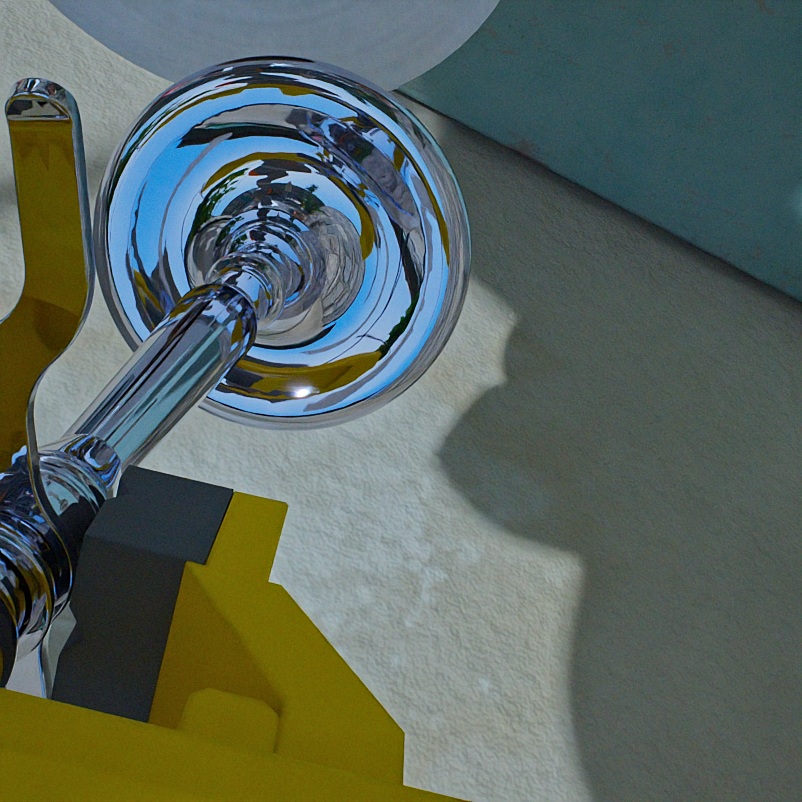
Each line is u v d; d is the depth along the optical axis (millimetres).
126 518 92
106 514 92
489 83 530
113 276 217
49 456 102
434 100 543
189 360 140
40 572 89
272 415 224
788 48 487
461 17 245
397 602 415
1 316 406
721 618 478
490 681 415
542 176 581
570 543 464
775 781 447
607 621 452
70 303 87
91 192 452
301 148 209
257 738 68
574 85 521
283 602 86
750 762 446
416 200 208
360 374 220
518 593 440
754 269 584
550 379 508
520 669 423
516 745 406
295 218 207
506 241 543
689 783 429
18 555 89
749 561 503
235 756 56
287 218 207
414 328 216
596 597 456
